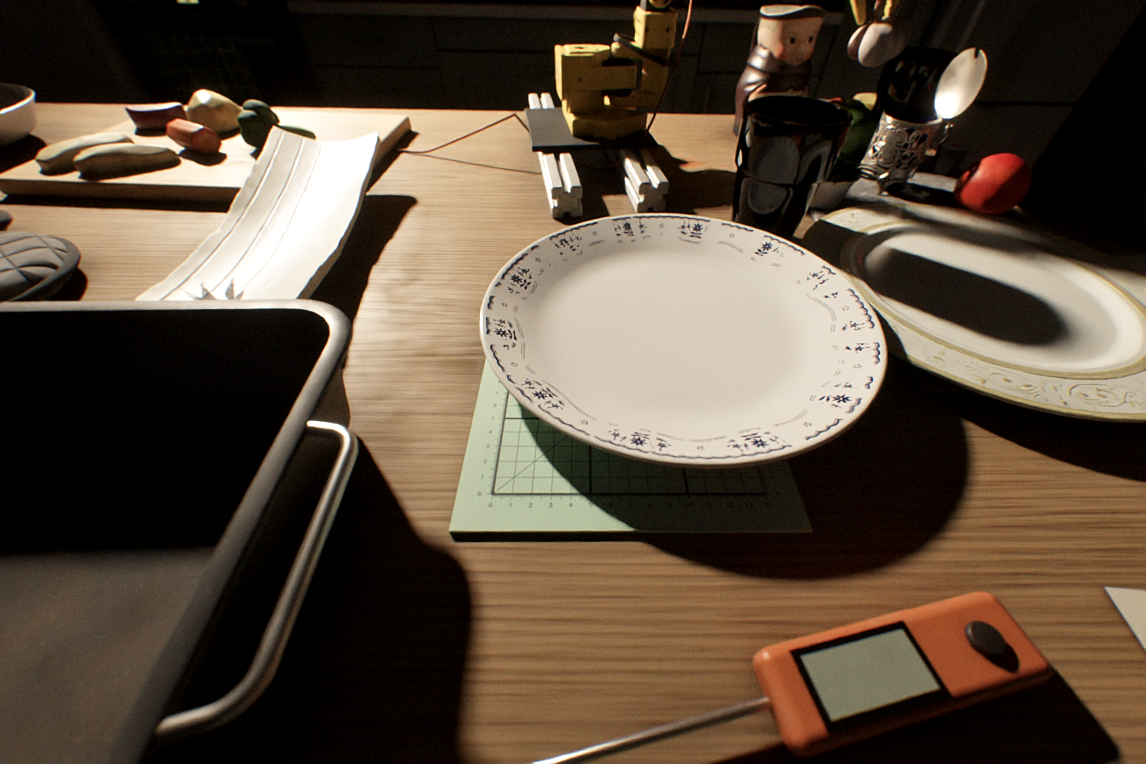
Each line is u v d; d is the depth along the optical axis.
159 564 0.202
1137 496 0.238
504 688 0.174
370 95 1.621
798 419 0.242
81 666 0.175
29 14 1.368
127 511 0.220
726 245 0.370
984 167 0.429
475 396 0.278
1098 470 0.249
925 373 0.294
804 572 0.207
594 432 0.229
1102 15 1.413
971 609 0.182
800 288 0.331
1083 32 1.443
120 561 0.203
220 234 0.360
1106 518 0.229
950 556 0.213
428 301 0.345
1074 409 0.252
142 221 0.423
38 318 0.227
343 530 0.217
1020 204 2.612
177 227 0.416
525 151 0.563
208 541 0.210
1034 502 0.234
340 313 0.228
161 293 0.298
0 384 0.249
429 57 1.537
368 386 0.282
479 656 0.181
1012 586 0.204
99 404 0.257
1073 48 1.473
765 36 0.528
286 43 1.488
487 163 0.534
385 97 1.626
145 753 0.109
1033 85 1.547
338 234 0.368
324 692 0.172
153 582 0.197
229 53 1.454
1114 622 0.195
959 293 0.340
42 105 0.654
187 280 0.317
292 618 0.132
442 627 0.188
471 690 0.173
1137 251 2.264
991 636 0.172
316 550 0.145
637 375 0.280
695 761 0.160
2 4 1.350
